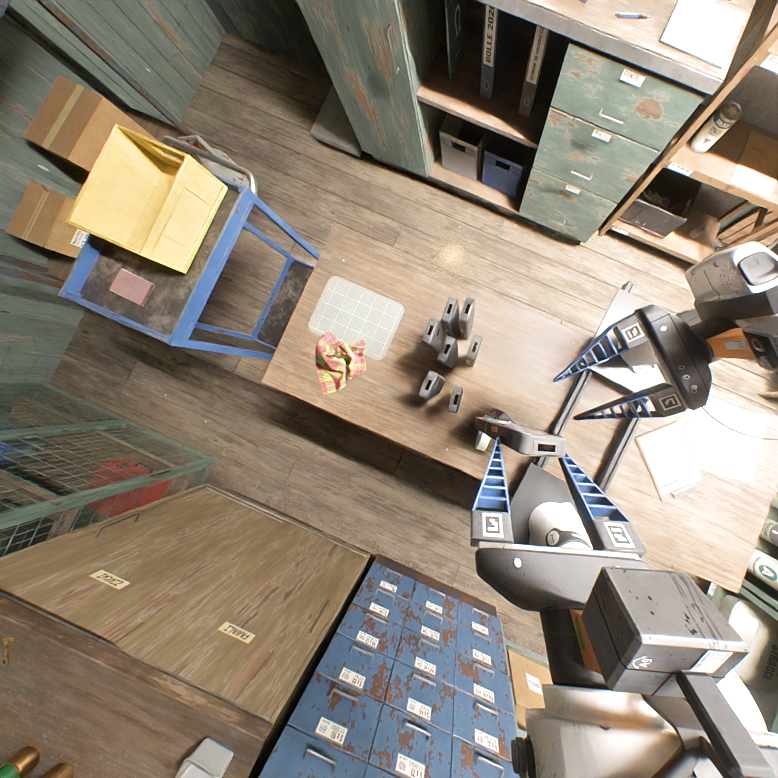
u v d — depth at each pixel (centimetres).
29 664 69.4
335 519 155.1
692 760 7.7
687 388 23.2
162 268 78.5
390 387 66.8
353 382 66.9
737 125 109.0
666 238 150.8
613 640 8.0
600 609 8.8
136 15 136.3
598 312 161.0
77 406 149.8
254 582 106.7
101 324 160.9
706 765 7.7
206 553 111.7
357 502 155.6
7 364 142.3
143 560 99.3
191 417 158.1
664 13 71.7
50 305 147.9
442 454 66.0
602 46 74.2
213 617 90.0
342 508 155.4
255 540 127.4
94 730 68.5
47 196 120.5
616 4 71.9
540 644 151.6
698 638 7.0
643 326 23.9
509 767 84.6
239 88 168.2
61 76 117.5
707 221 151.3
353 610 112.3
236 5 151.1
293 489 156.0
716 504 65.3
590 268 162.3
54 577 84.3
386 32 90.8
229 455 157.0
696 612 7.7
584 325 160.6
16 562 83.9
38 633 69.8
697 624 7.4
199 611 90.0
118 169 71.2
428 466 156.5
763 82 97.4
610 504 20.0
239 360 160.2
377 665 96.4
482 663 114.0
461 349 67.3
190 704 69.1
